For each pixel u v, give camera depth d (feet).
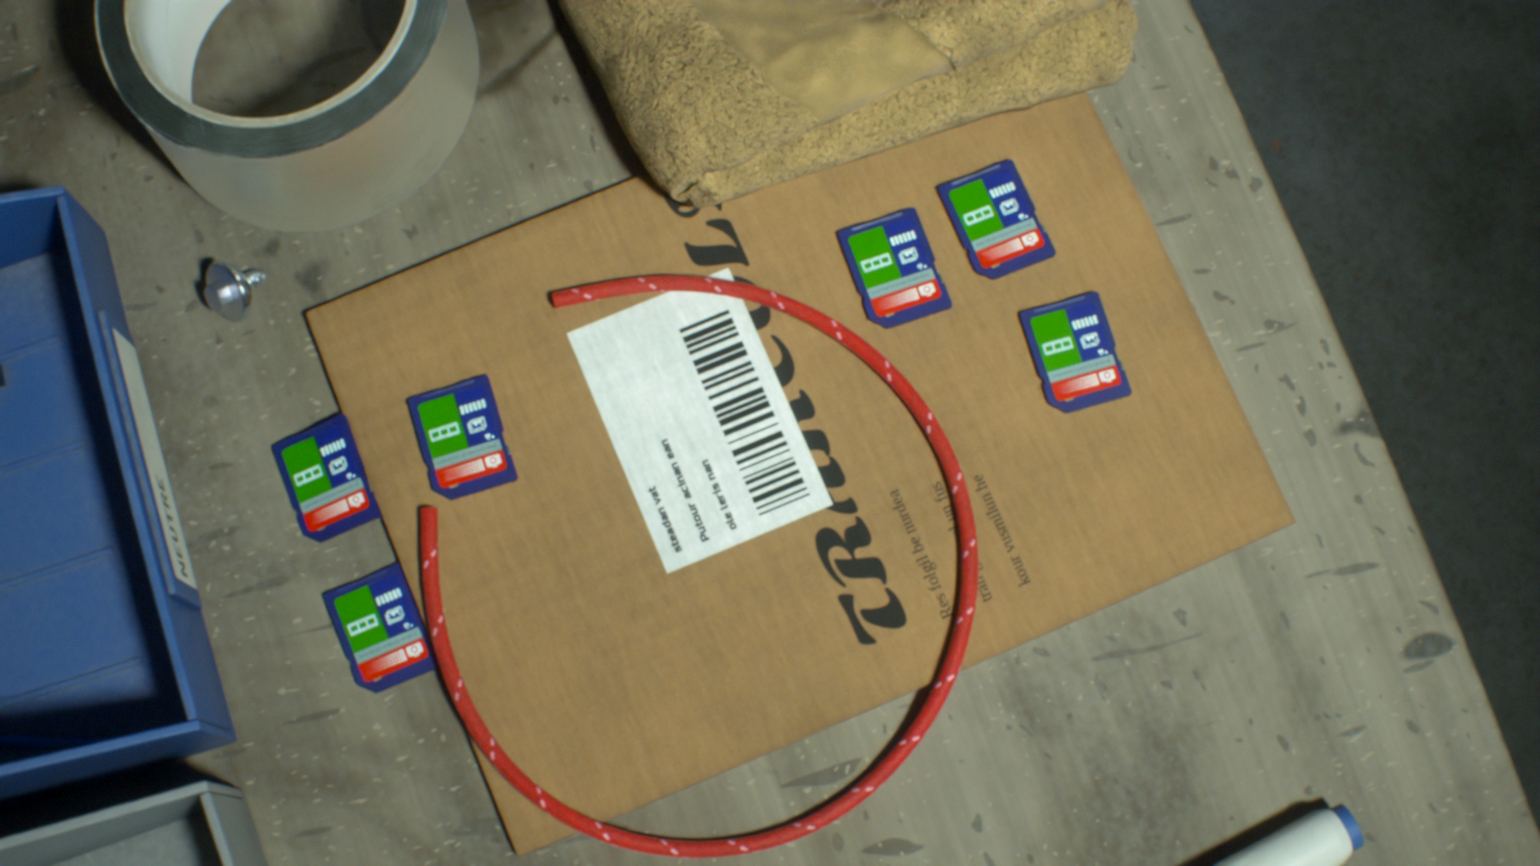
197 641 1.797
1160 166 1.956
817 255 1.919
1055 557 1.855
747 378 1.893
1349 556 1.870
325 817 1.817
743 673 1.832
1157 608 1.860
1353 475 1.888
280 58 1.982
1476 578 4.514
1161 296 1.911
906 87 1.888
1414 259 4.685
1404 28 4.819
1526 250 4.691
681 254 1.920
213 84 1.977
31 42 1.989
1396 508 1.880
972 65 1.890
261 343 1.917
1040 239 1.916
